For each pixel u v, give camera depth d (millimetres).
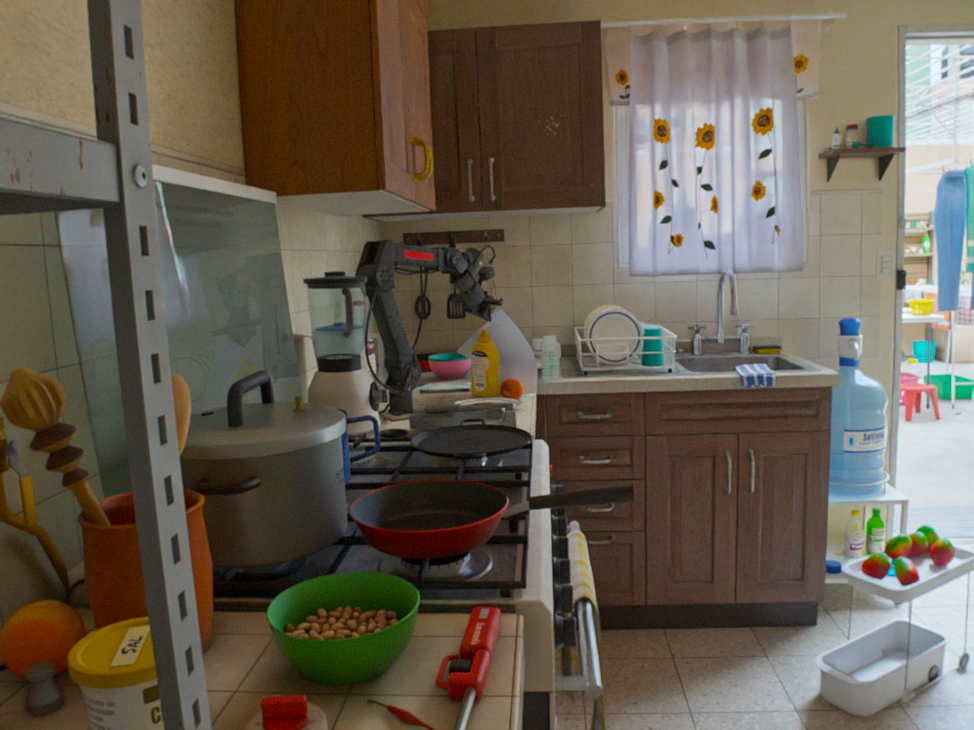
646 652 2400
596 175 2544
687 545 2438
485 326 2176
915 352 7932
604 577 2474
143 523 470
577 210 2728
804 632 2467
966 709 1980
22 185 327
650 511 2429
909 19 2679
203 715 479
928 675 2113
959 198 5010
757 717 2022
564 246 2893
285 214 1839
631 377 2382
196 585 735
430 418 1720
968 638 2349
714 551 2434
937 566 2166
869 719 1975
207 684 703
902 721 1954
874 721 1964
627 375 2410
